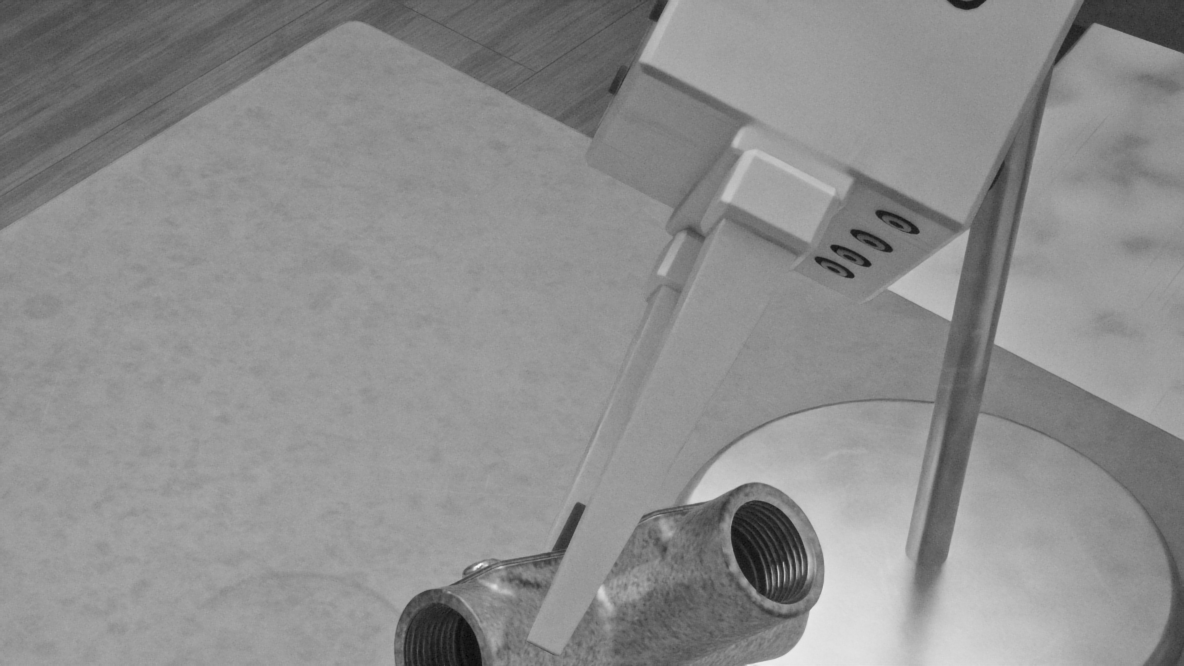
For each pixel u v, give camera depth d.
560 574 0.536
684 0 0.530
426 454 0.926
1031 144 0.777
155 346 0.958
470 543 0.898
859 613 0.863
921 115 0.531
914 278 1.177
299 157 1.030
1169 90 1.270
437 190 1.019
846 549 0.880
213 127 1.041
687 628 0.550
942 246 0.548
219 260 0.990
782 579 0.557
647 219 1.011
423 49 2.388
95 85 2.343
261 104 1.051
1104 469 0.911
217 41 2.389
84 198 1.011
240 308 0.973
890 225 0.547
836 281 0.608
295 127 1.042
